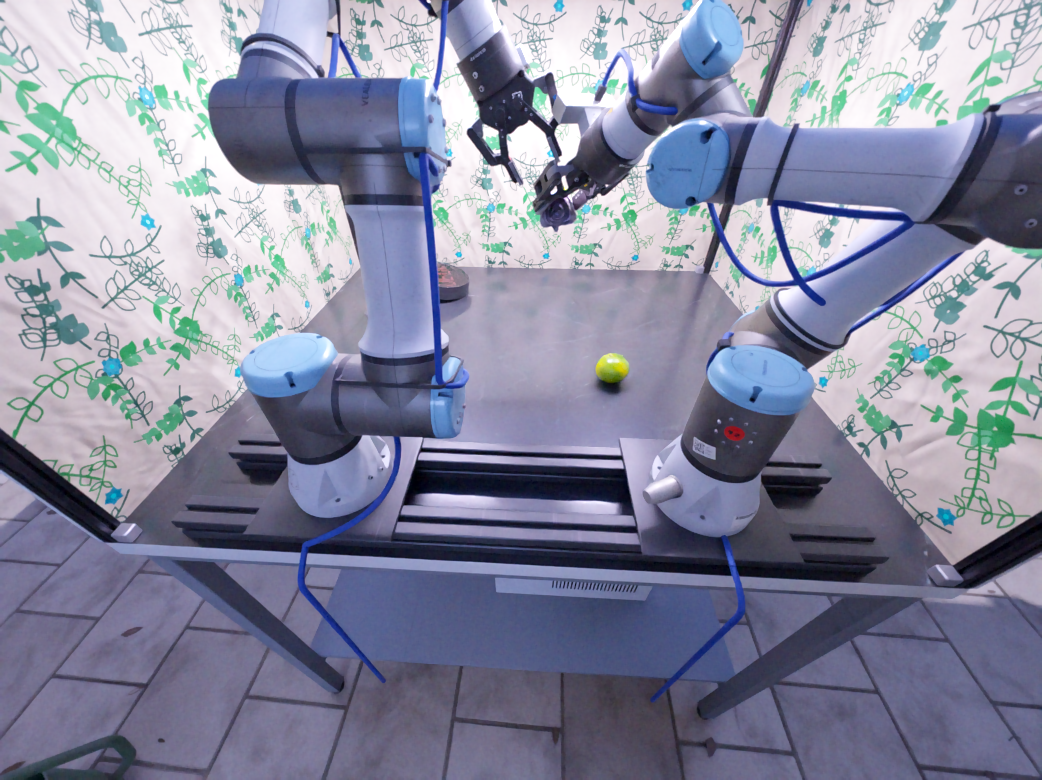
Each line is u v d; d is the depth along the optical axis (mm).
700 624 998
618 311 966
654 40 832
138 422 532
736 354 381
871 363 588
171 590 1283
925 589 453
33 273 415
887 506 531
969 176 229
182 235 589
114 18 486
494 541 459
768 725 1014
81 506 455
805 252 740
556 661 936
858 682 1085
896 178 253
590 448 562
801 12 774
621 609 1026
